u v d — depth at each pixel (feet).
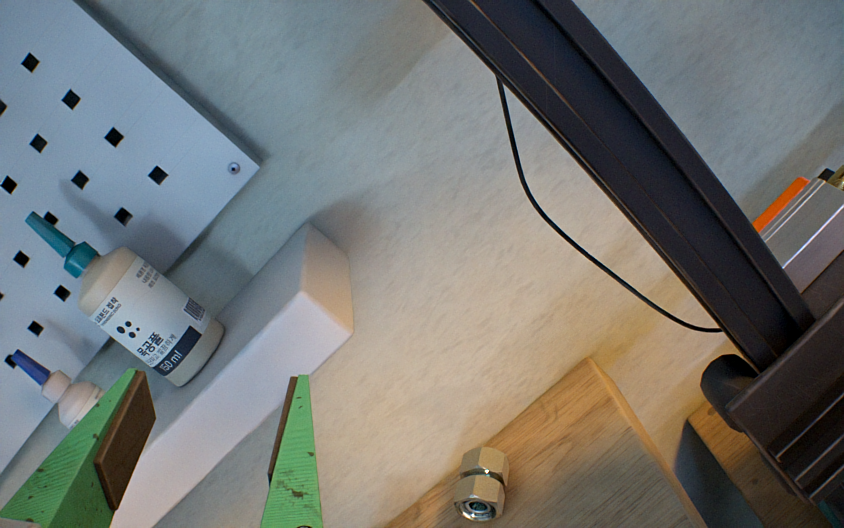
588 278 1.785
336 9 1.480
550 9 0.557
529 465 1.728
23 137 1.431
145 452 1.383
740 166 1.713
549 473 1.654
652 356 1.896
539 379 1.883
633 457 1.486
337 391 1.831
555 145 1.646
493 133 1.620
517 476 1.733
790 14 1.573
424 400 1.869
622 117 0.611
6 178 1.529
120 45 1.387
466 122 1.604
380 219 1.670
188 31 1.461
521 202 1.690
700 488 2.111
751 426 0.720
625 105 0.604
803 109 1.671
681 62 1.598
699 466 2.073
